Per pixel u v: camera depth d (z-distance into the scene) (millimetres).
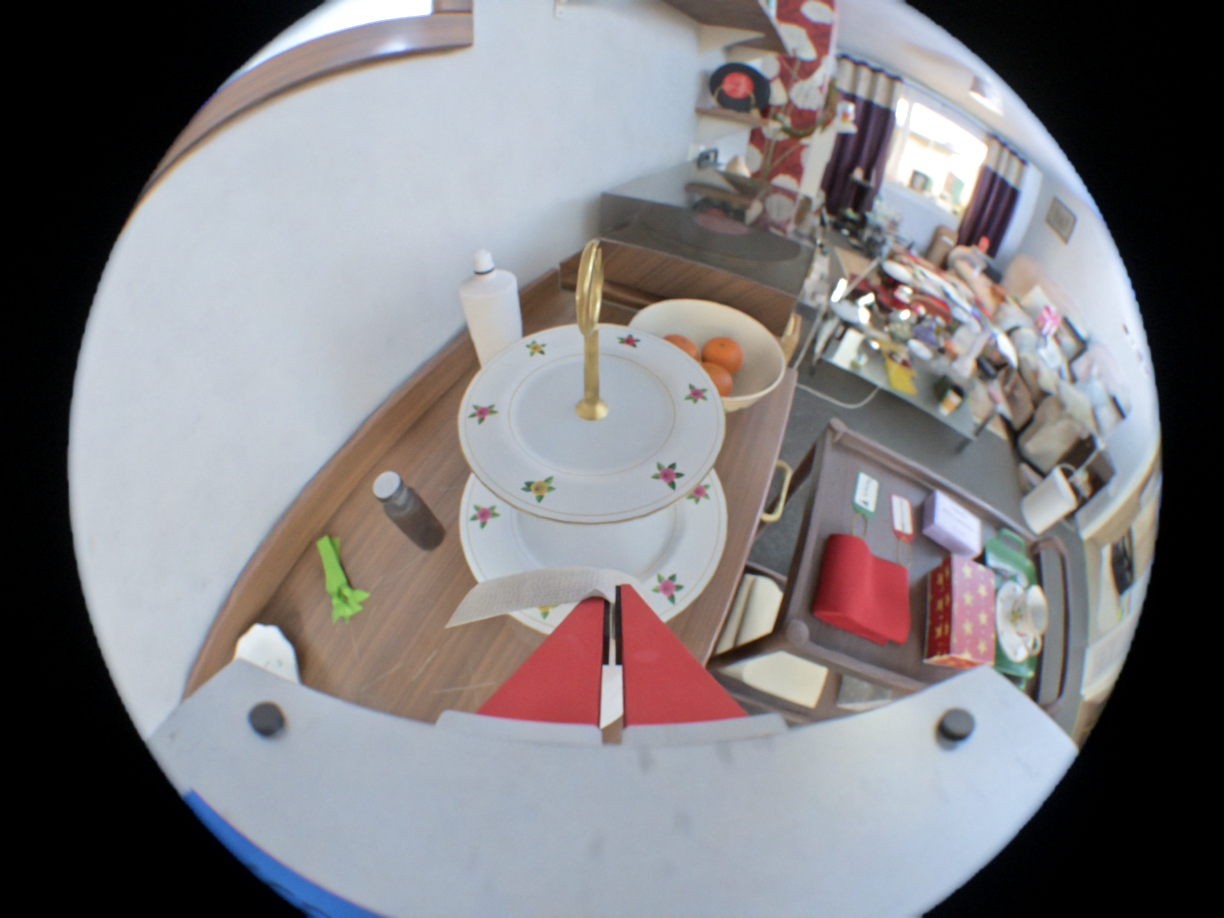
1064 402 1032
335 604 287
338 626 282
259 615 266
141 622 121
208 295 155
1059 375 1349
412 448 407
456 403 449
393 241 310
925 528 456
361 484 375
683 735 53
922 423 1613
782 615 390
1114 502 825
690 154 875
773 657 873
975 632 310
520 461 205
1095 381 956
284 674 238
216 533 226
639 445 222
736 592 965
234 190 127
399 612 299
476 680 273
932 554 441
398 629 290
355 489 371
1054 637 852
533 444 220
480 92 275
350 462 351
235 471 238
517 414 233
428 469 391
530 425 228
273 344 238
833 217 3645
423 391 419
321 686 245
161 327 121
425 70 200
